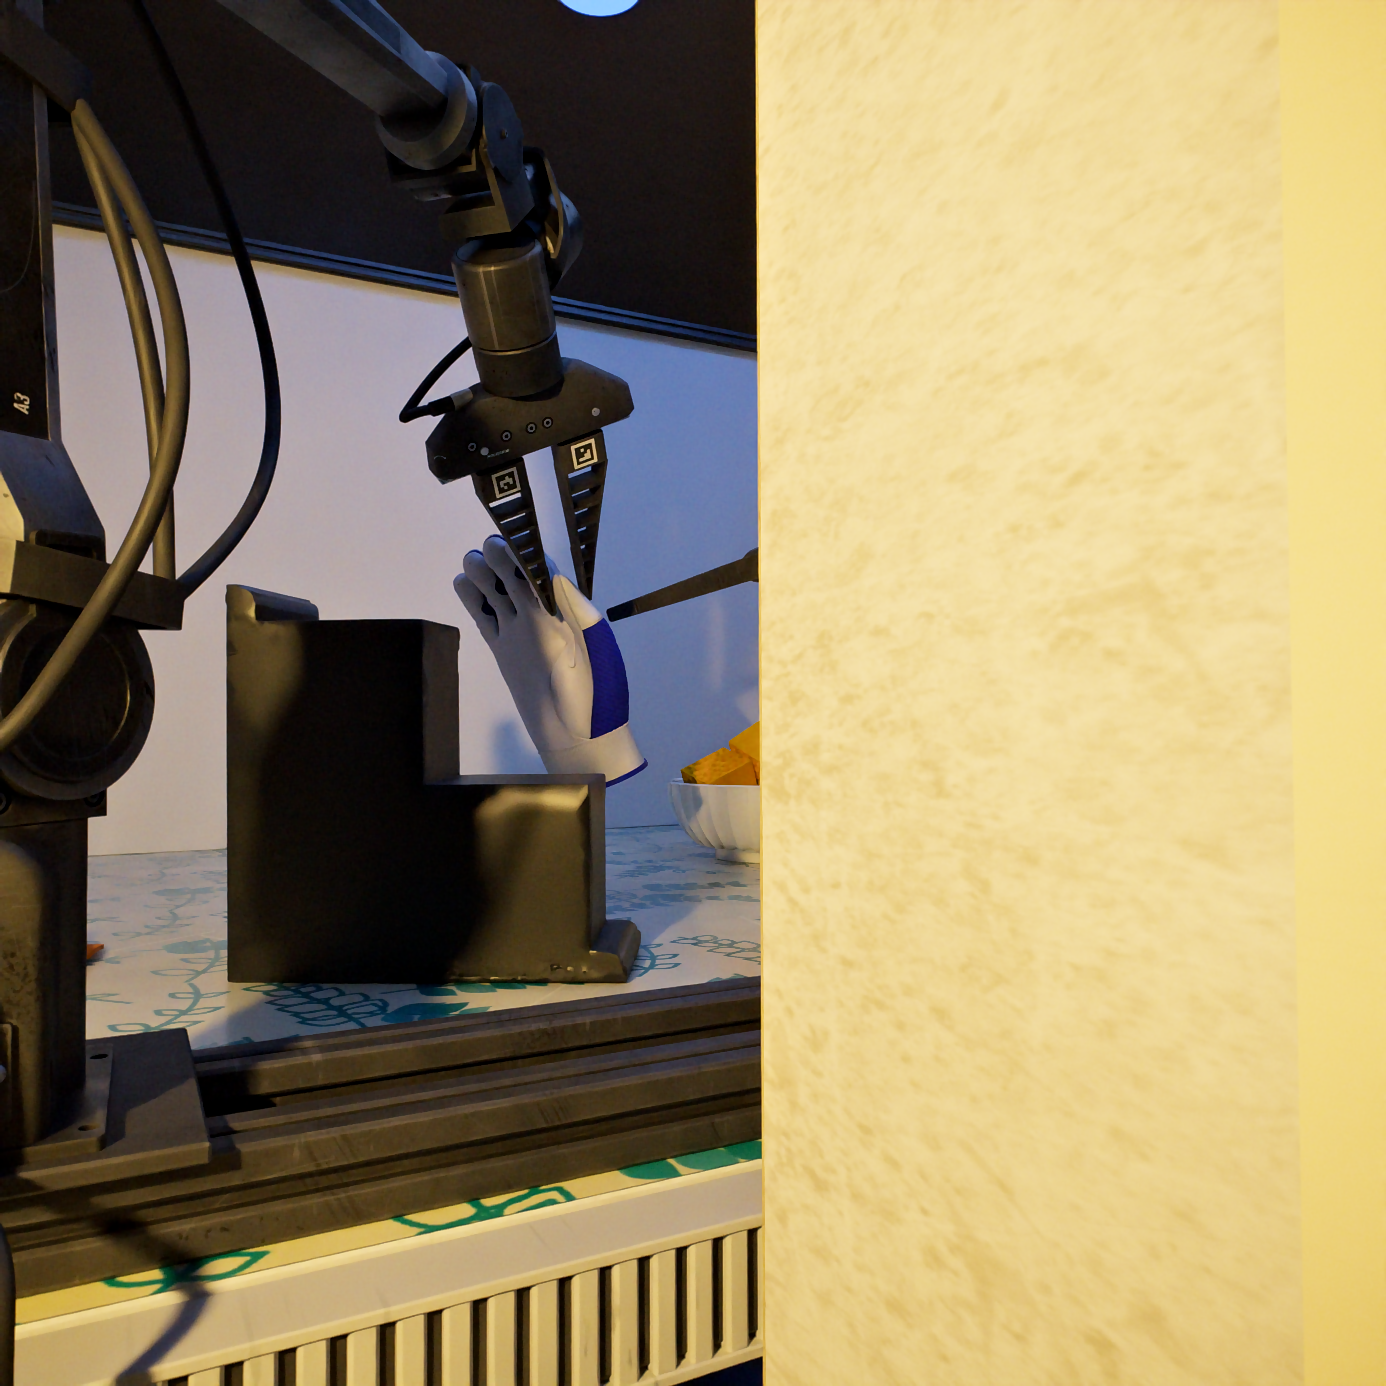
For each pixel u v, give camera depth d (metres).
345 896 0.624
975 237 0.177
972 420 0.177
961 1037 0.178
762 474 0.234
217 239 1.301
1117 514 0.151
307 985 0.620
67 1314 0.276
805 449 0.220
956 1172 0.179
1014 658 0.168
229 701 0.627
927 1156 0.185
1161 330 0.145
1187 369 0.141
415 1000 0.586
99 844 1.240
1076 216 0.158
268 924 0.625
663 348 1.598
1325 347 0.124
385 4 2.597
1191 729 0.140
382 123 0.575
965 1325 0.176
